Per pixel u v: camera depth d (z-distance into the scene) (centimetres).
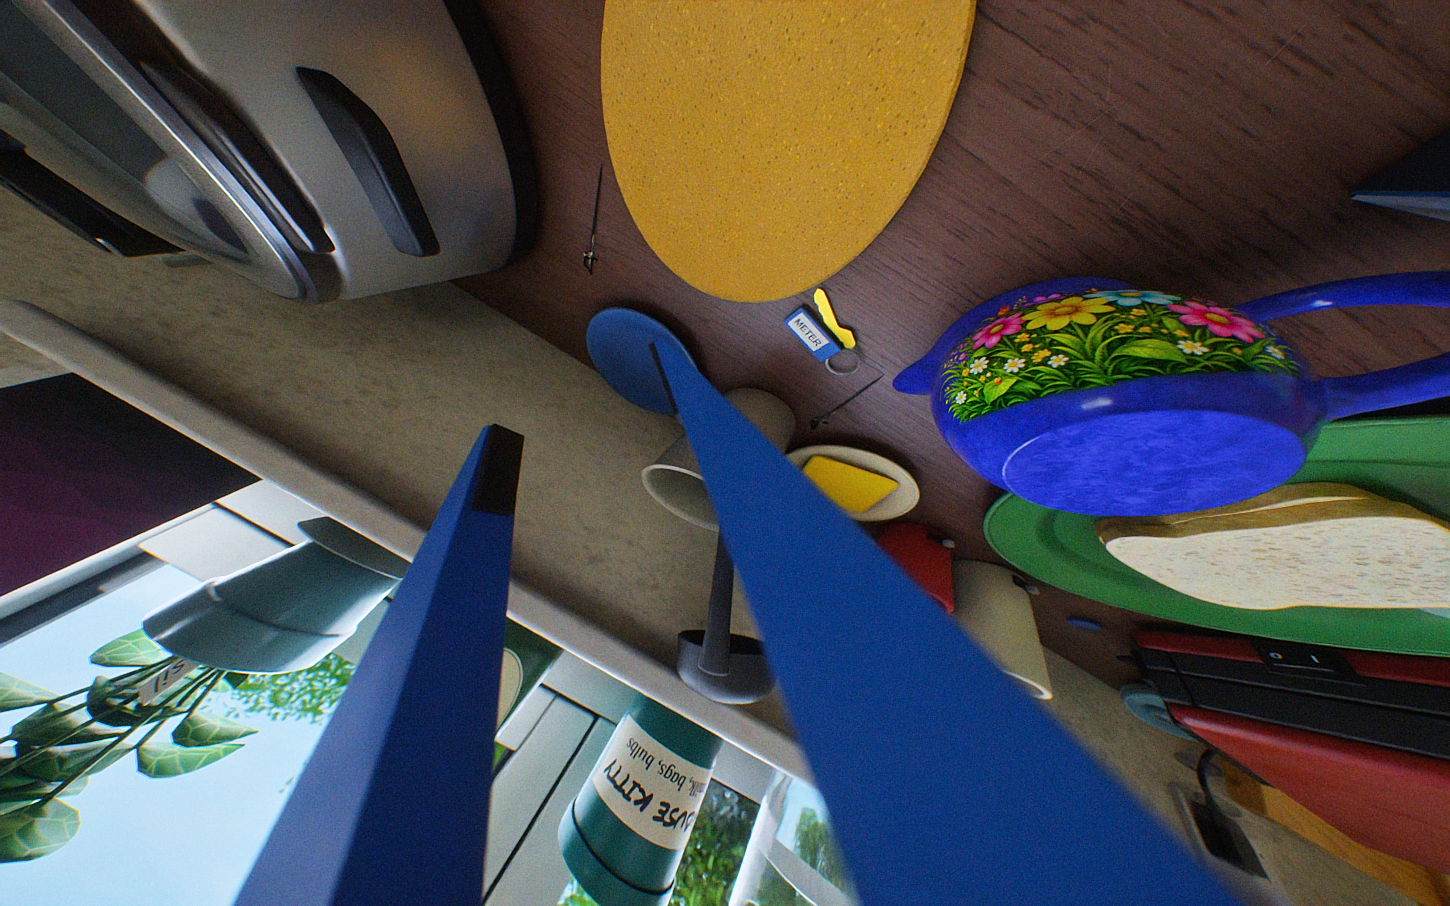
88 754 16.9
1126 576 25.8
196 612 18.0
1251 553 18.0
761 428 25.0
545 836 25.2
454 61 15.7
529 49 17.2
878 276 18.1
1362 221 10.7
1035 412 10.3
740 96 14.4
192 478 23.2
